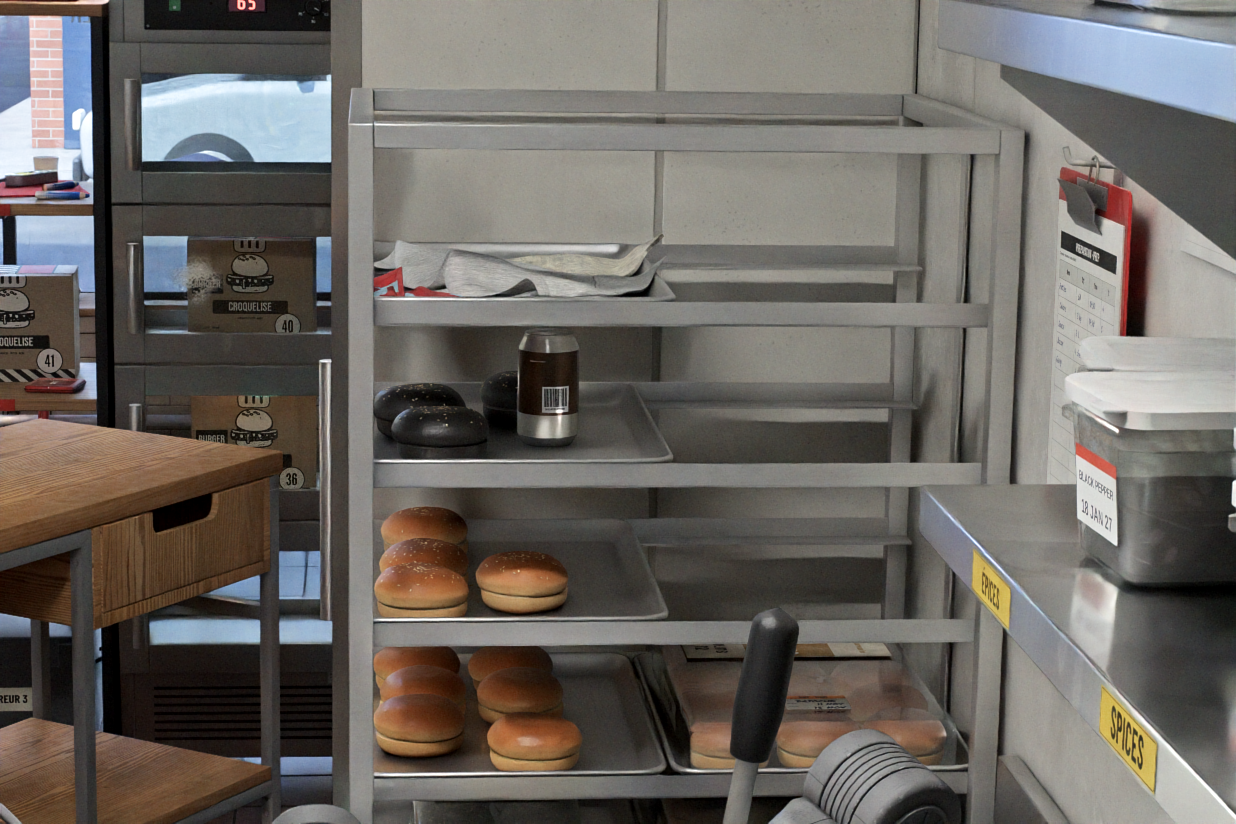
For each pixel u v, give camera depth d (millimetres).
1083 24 1418
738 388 3206
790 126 2660
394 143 2620
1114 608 1515
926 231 3186
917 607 3238
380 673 3119
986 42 1641
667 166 3234
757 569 3336
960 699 3004
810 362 3294
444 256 2938
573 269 3026
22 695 5525
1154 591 1555
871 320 2719
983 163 2891
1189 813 1233
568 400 2898
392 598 2789
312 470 5580
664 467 2728
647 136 2641
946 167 3075
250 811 5533
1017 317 2740
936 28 3128
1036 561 1623
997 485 1839
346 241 3215
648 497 3308
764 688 1651
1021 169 2680
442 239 3226
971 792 2801
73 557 3850
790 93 3152
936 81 3128
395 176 3207
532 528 3196
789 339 3286
